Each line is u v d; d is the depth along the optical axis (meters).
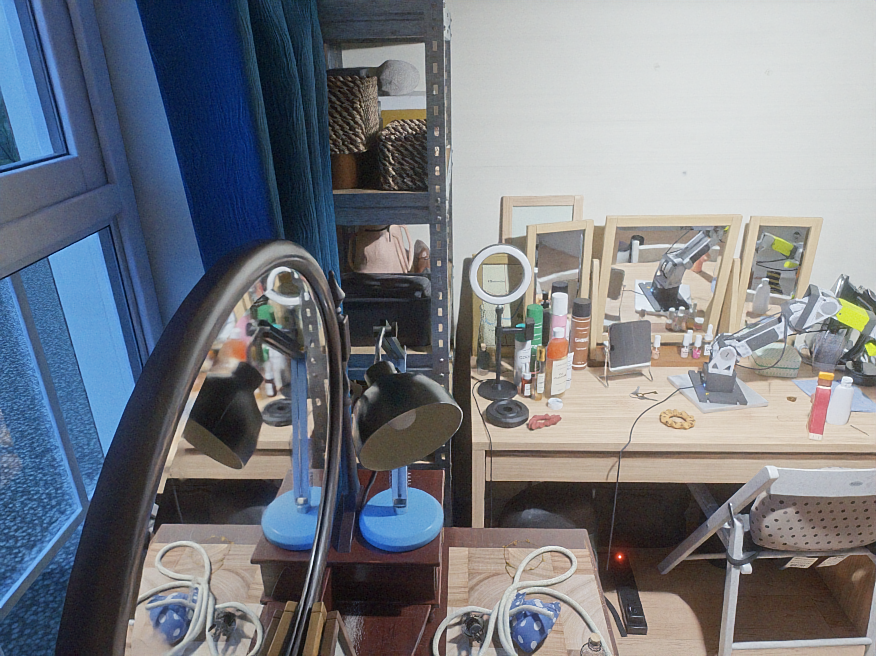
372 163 1.354
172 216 1.054
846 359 1.974
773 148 1.874
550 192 1.955
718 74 1.799
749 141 1.869
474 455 1.659
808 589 2.114
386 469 0.803
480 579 1.181
